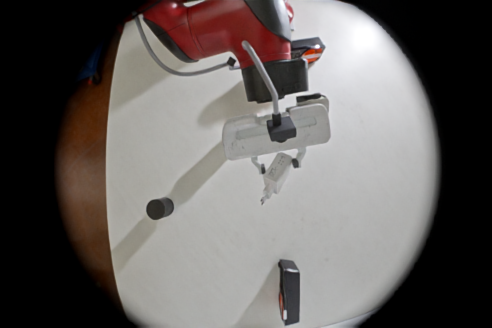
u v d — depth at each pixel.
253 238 0.523
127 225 0.526
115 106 0.571
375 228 0.525
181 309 0.497
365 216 0.529
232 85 0.578
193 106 0.569
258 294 0.504
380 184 0.541
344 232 0.524
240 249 0.519
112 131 0.561
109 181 0.542
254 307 0.499
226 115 0.566
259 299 0.502
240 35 0.221
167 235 0.524
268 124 0.240
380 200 0.535
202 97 0.573
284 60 0.235
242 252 0.518
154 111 0.568
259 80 0.243
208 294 0.503
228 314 0.496
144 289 0.503
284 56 0.233
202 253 0.518
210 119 0.564
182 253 0.518
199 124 0.563
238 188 0.540
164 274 0.510
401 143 0.556
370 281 0.505
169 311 0.495
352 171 0.545
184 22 0.217
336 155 0.551
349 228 0.525
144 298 0.499
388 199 0.535
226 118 0.565
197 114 0.566
